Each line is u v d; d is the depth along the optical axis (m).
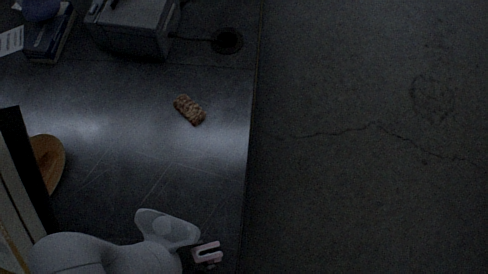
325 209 1.635
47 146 0.655
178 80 0.754
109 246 0.347
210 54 0.773
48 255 0.288
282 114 1.802
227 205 0.663
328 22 1.989
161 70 0.764
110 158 0.701
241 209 0.660
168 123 0.722
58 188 0.682
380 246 1.563
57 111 0.741
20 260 0.430
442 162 1.686
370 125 1.768
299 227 1.611
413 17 1.997
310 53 1.919
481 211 1.587
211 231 0.647
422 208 1.612
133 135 0.716
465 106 1.787
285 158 1.725
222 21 0.803
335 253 1.563
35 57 0.761
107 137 0.716
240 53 0.772
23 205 0.435
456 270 1.497
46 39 0.743
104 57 0.782
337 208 1.634
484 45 1.925
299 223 1.618
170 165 0.692
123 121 0.727
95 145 0.711
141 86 0.753
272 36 1.963
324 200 1.649
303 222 1.618
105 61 0.778
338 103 1.814
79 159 0.702
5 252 0.444
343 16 2.002
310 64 1.895
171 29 0.757
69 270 0.288
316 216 1.625
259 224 1.623
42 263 0.286
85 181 0.686
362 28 1.971
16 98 0.757
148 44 0.720
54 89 0.760
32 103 0.750
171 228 0.452
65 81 0.765
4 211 0.408
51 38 0.745
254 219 1.632
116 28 0.685
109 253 0.349
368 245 1.568
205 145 0.704
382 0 2.043
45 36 0.746
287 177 1.693
